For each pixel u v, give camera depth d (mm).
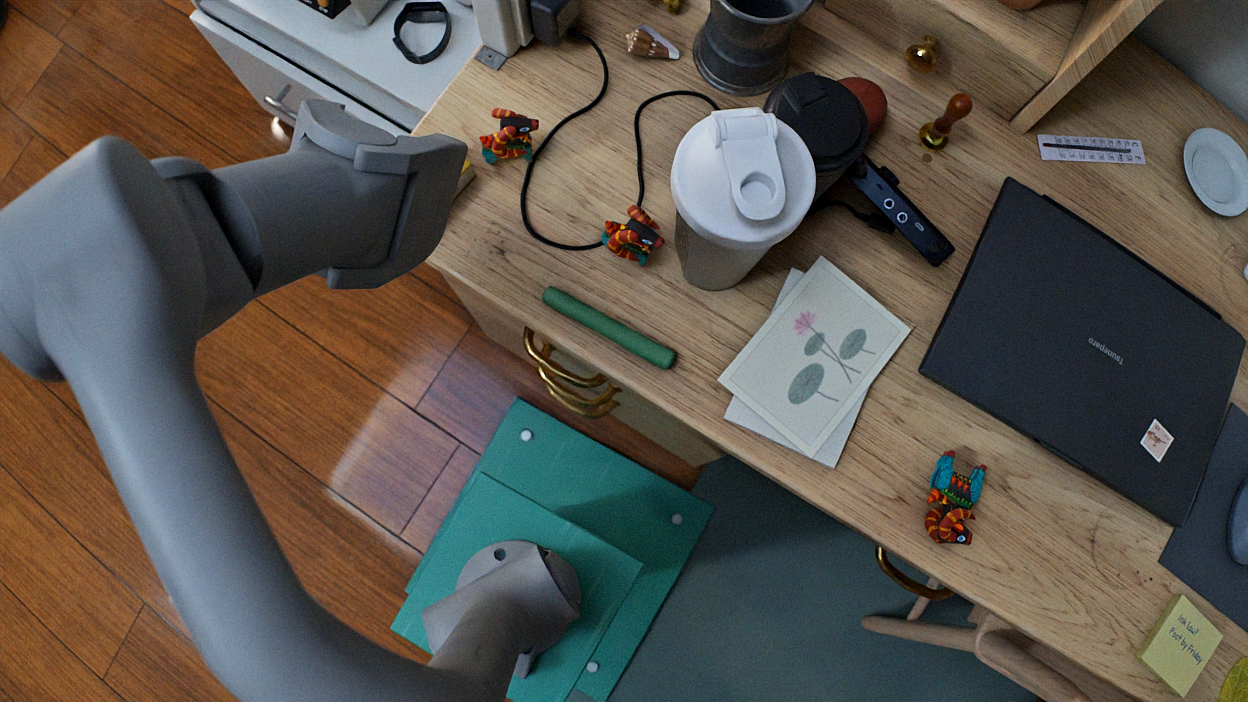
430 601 736
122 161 246
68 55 1616
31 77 1607
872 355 732
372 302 1513
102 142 244
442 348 1499
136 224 238
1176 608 686
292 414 1472
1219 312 756
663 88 789
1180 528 710
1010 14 702
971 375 720
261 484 1447
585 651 729
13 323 230
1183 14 746
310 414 1473
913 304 752
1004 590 703
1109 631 694
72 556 1410
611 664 1381
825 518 1445
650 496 1438
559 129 780
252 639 225
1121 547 710
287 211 372
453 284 1074
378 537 1433
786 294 743
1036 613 698
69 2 1645
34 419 1459
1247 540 680
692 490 1453
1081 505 718
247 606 228
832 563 1430
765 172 540
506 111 697
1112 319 731
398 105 1149
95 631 1383
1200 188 768
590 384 852
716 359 740
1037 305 733
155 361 243
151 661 1376
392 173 444
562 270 754
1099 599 700
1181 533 709
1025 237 745
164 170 313
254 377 1484
